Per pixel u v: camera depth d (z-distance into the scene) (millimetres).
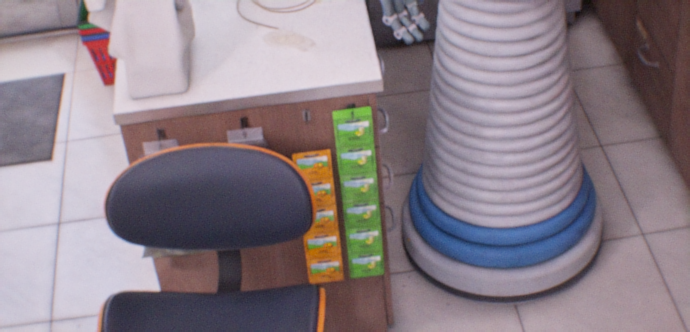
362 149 2832
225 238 2635
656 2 3656
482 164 3200
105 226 3798
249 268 3057
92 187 3961
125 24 2670
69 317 3481
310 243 2994
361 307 3187
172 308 2595
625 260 3489
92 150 4125
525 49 2997
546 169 3211
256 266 3056
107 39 4268
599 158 3873
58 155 4118
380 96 4240
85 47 4667
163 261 3012
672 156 3708
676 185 3736
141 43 2693
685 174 3596
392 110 4169
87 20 4360
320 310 2472
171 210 2587
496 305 3391
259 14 3005
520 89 3056
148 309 2571
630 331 3265
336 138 2805
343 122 2778
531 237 3284
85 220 3829
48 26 4773
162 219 2594
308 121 2795
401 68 4369
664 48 3642
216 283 3077
